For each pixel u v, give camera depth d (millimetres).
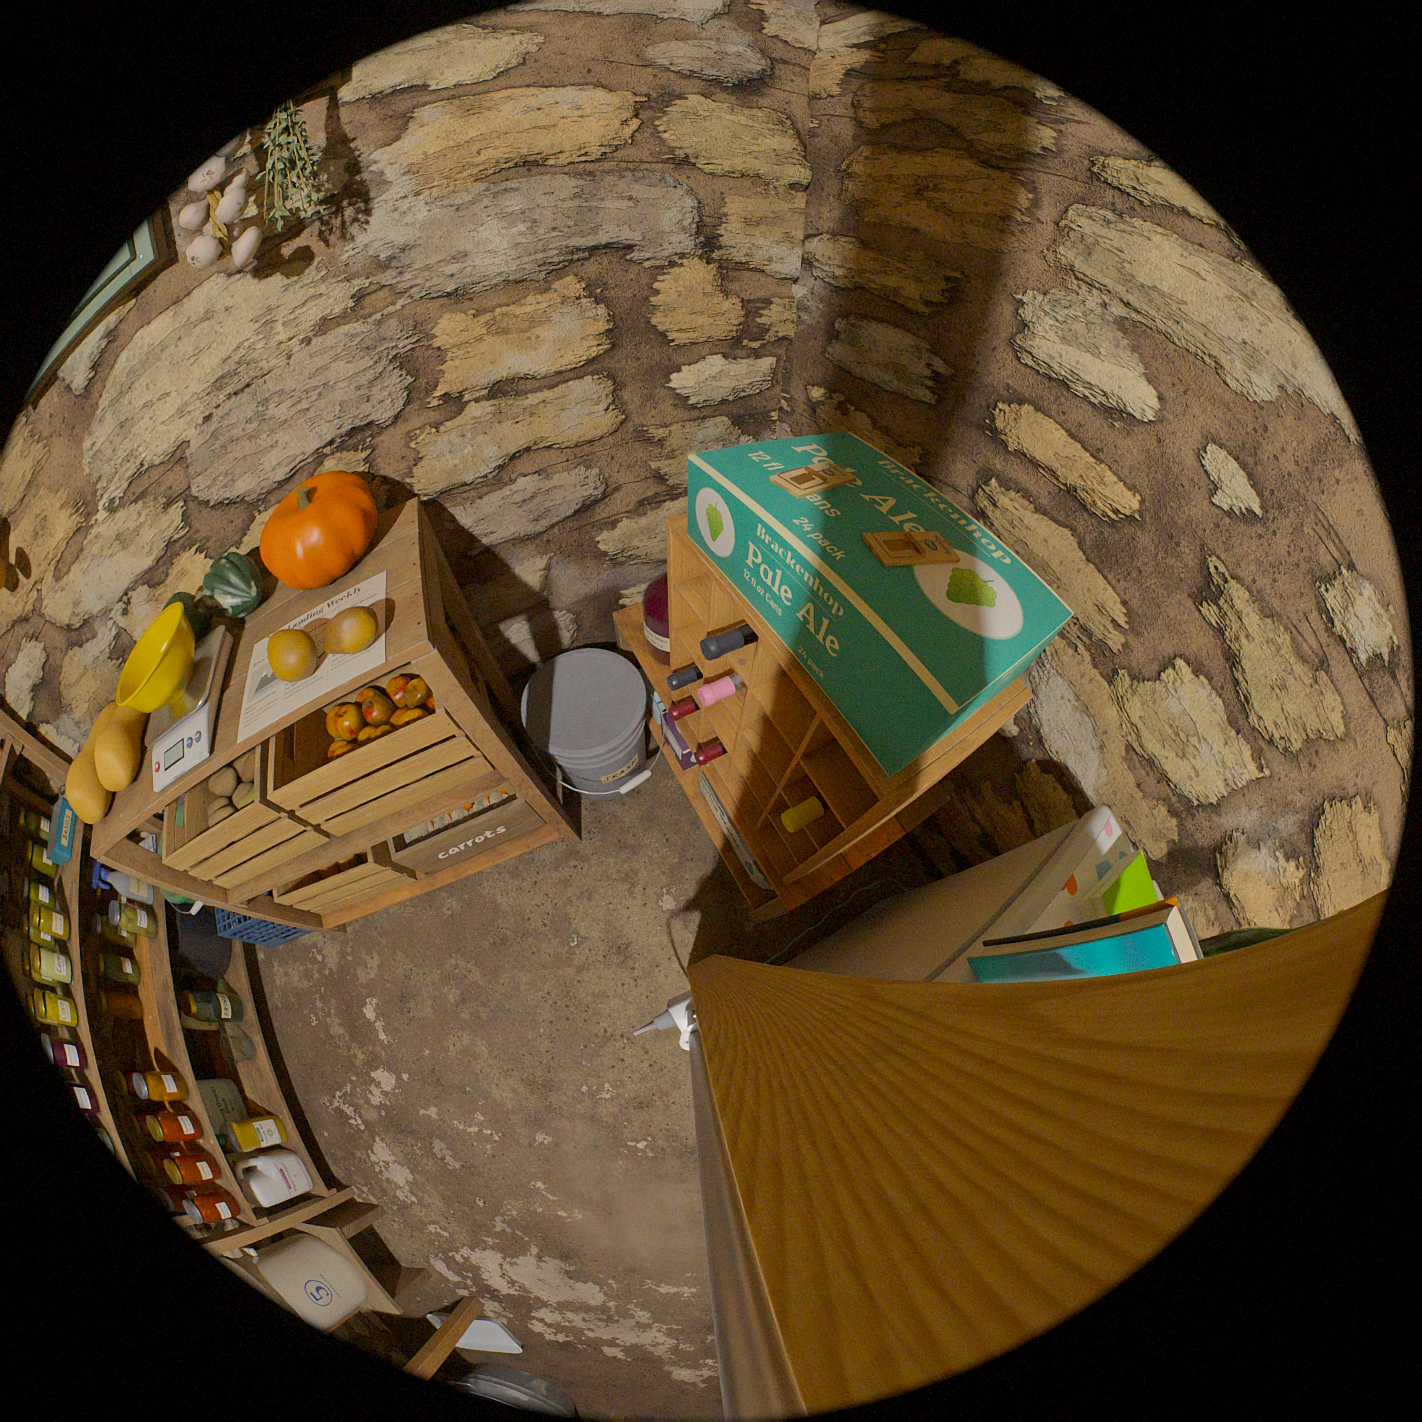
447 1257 401
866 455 487
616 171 312
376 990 931
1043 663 586
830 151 297
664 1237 565
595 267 477
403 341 429
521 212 329
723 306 609
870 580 350
